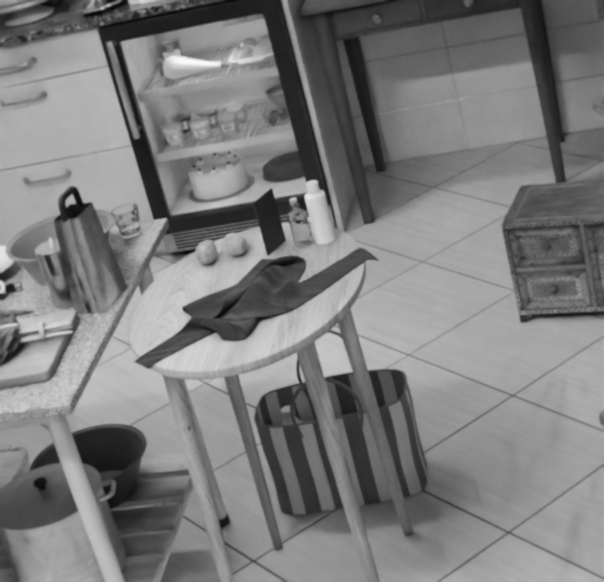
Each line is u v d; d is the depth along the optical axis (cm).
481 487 345.5
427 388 392.9
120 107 484.8
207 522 291.6
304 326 269.5
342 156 515.9
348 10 468.0
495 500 339.3
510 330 410.6
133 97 483.0
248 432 326.1
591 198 402.1
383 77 532.8
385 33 525.0
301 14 467.2
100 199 505.8
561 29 515.3
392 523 341.0
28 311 299.5
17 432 425.0
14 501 301.3
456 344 410.8
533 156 520.7
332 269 288.2
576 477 339.6
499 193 498.2
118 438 344.5
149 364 270.2
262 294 281.5
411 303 440.0
